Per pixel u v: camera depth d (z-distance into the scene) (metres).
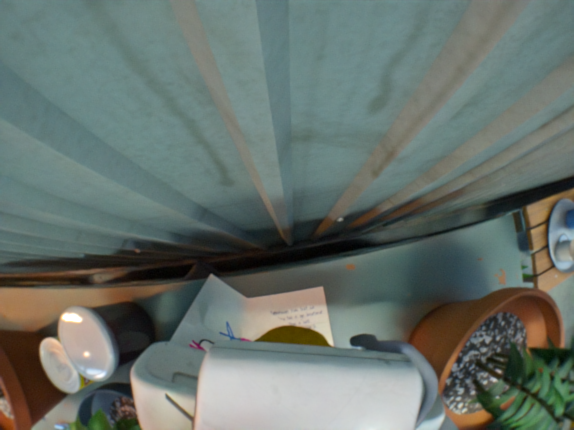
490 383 0.212
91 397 0.204
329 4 0.070
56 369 0.212
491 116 0.170
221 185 0.226
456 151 0.241
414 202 0.560
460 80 0.100
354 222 0.728
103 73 0.074
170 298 0.336
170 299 0.336
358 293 0.344
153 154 0.144
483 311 0.199
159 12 0.059
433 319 0.295
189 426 0.108
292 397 0.062
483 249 0.357
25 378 0.191
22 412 0.151
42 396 0.206
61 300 0.324
